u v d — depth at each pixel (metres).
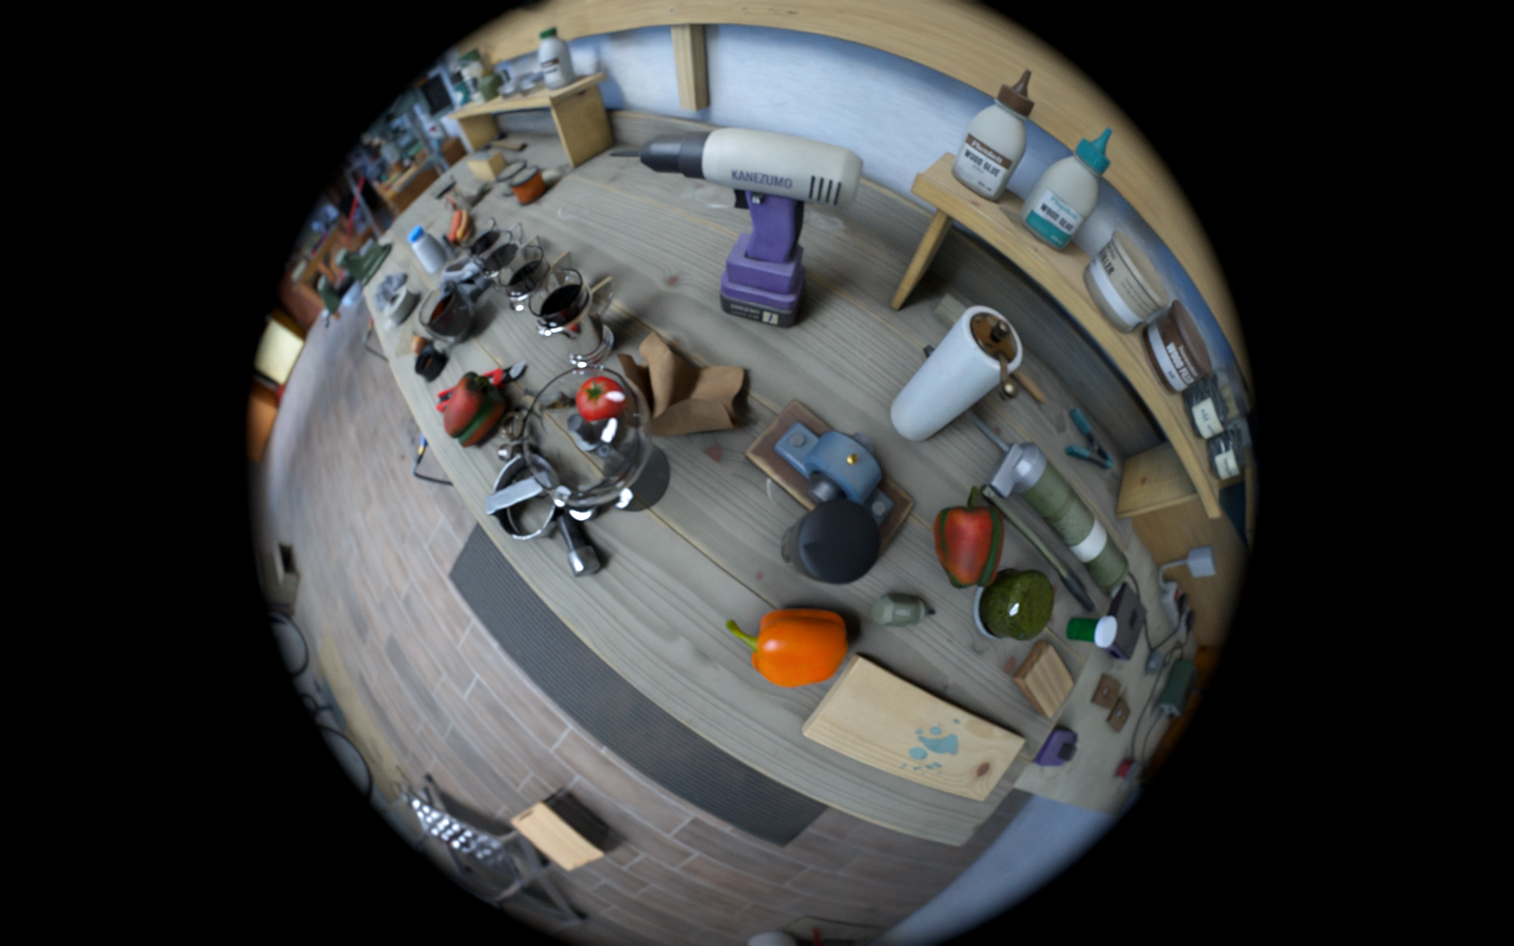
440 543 1.208
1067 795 0.314
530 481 0.330
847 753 0.289
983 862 0.744
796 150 0.213
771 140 0.213
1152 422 0.316
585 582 0.351
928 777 0.275
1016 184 0.270
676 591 0.352
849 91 0.294
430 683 1.028
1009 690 0.316
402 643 1.064
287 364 1.432
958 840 0.252
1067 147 0.161
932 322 0.438
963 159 0.227
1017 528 0.355
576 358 0.400
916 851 0.866
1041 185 0.192
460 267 0.439
